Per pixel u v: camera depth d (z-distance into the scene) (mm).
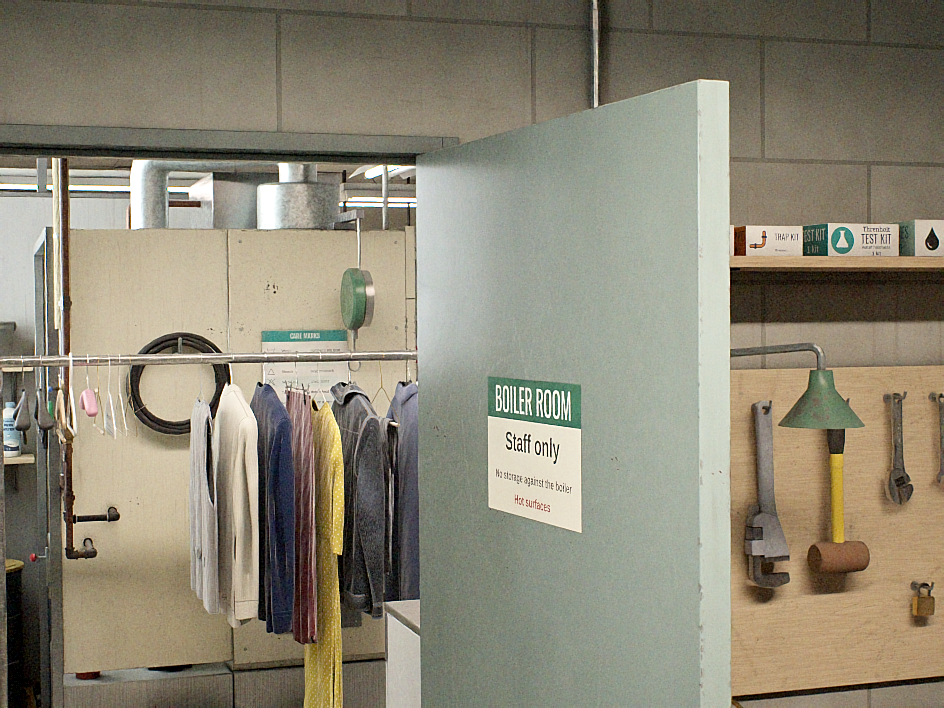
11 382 6775
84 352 4909
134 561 4975
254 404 4516
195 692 5042
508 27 2573
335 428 4311
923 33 2829
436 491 2458
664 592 1800
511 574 2198
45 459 6204
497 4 2565
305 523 4370
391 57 2510
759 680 2730
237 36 2429
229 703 5078
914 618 2830
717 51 2697
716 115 1722
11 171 8423
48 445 4878
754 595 2723
